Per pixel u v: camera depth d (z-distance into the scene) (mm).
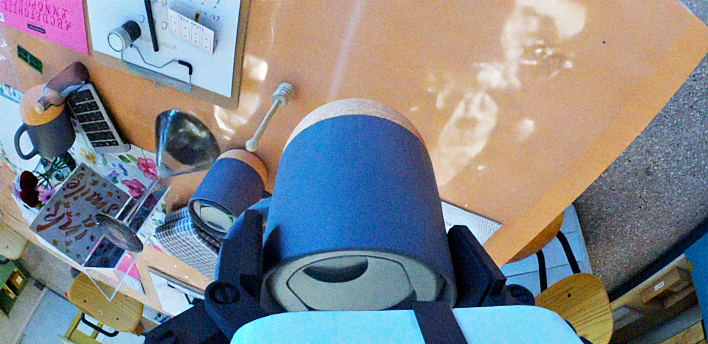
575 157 427
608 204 1426
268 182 580
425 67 396
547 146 427
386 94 430
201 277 894
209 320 100
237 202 478
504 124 421
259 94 468
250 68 443
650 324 1810
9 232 1430
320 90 445
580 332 735
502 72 379
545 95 384
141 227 580
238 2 380
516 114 409
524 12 330
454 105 420
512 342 90
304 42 405
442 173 492
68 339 2589
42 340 4531
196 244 637
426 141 463
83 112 548
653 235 1483
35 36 471
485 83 392
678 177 1245
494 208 515
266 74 445
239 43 418
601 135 398
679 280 1452
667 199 1330
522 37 348
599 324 683
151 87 497
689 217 1360
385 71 410
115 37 396
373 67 410
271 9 385
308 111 470
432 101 423
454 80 399
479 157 461
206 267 695
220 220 497
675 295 1534
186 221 605
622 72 341
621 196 1382
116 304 1500
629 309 1717
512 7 330
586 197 1430
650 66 327
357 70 416
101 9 413
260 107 482
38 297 4905
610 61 338
